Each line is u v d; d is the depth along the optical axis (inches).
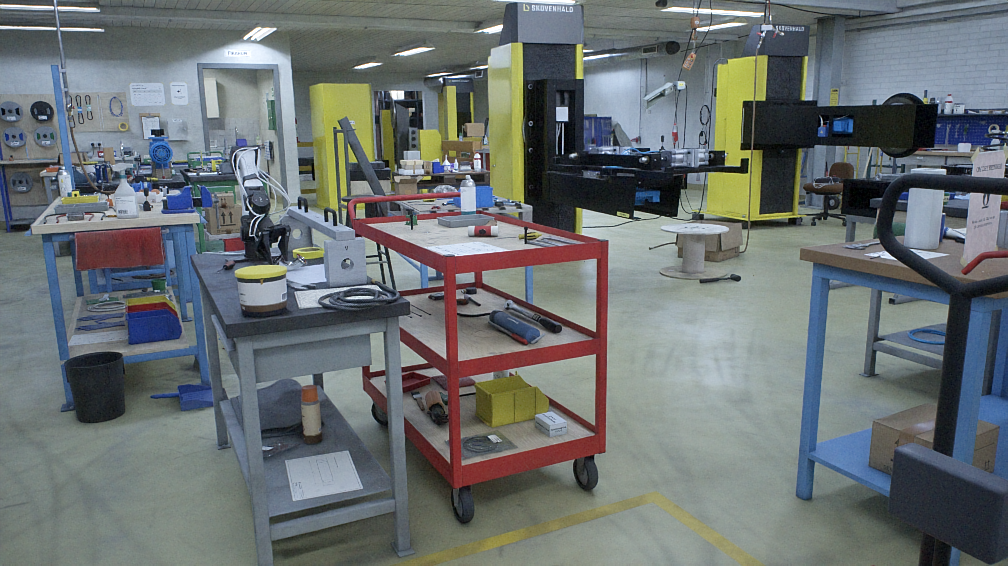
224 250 258.54
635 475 110.97
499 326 108.21
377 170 379.17
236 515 101.23
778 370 155.69
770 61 337.03
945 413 52.72
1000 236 95.15
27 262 293.75
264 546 83.98
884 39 396.43
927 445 89.48
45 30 384.03
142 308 158.47
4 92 381.19
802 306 207.53
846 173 362.93
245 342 78.87
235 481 110.90
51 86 389.78
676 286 234.46
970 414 80.29
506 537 94.97
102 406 133.15
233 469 114.77
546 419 107.36
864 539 93.09
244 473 96.05
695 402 138.98
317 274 100.73
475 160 398.15
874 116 272.14
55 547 93.92
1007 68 342.63
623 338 180.07
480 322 113.46
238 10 351.25
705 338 179.01
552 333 107.06
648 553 90.99
